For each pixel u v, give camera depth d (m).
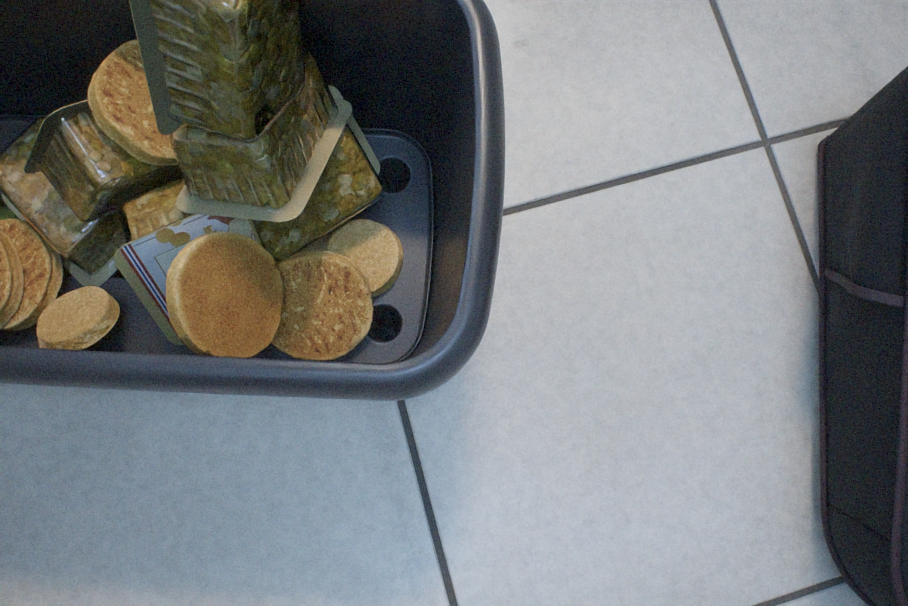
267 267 0.416
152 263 0.395
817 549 0.496
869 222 0.433
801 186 0.540
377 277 0.463
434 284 0.450
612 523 0.498
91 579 0.488
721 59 0.557
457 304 0.320
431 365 0.315
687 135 0.546
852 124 0.488
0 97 0.466
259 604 0.487
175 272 0.375
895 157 0.423
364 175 0.432
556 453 0.505
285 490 0.500
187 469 0.502
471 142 0.341
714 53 0.558
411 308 0.470
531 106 0.549
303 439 0.506
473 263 0.322
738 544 0.496
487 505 0.499
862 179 0.451
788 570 0.493
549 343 0.518
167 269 0.404
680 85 0.553
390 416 0.509
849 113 0.551
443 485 0.501
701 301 0.525
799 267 0.529
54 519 0.495
